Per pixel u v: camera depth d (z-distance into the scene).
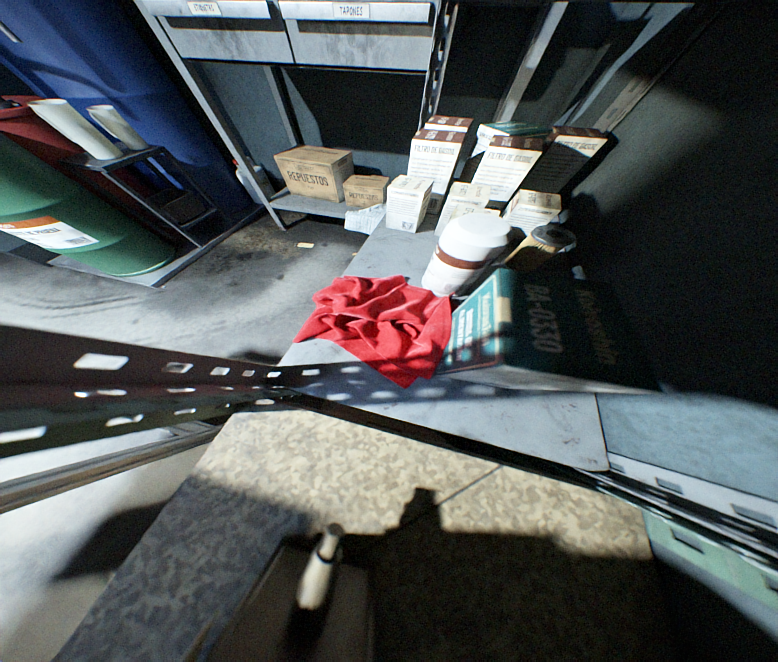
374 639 0.108
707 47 0.278
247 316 0.860
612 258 0.297
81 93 0.721
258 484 0.178
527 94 0.739
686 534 0.147
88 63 0.676
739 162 0.200
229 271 1.012
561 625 0.138
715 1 0.275
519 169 0.341
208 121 1.100
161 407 0.114
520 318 0.134
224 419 0.638
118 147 0.793
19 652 0.401
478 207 0.338
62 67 0.665
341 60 0.502
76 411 0.097
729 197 0.197
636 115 0.359
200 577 0.148
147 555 0.153
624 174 0.335
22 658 0.397
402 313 0.266
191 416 0.162
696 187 0.228
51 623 0.420
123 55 0.708
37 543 0.484
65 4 0.593
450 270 0.256
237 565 0.151
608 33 0.591
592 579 0.150
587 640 0.135
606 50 0.564
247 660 0.088
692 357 0.181
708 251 0.197
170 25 0.516
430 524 0.165
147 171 0.981
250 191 1.287
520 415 0.229
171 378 0.135
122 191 0.915
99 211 0.774
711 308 0.181
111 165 0.710
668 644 0.134
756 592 0.117
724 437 0.150
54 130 0.717
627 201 0.309
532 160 0.325
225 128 0.736
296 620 0.102
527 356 0.119
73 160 0.717
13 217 0.642
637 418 0.202
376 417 0.490
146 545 0.156
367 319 0.268
